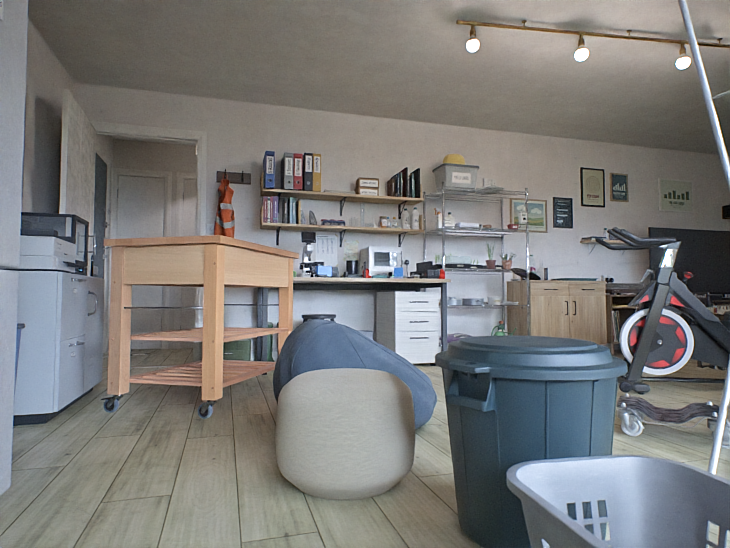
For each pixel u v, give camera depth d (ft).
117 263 8.093
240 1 9.461
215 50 11.340
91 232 12.773
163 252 7.921
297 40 10.892
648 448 6.199
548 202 17.255
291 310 10.535
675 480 3.082
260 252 9.130
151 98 13.601
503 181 16.763
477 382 3.646
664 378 10.207
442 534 3.951
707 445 6.333
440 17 9.996
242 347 13.132
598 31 10.535
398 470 4.661
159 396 9.395
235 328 10.463
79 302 8.461
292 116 14.734
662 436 6.732
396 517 4.253
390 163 15.583
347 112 15.138
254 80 12.906
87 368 9.026
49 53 11.287
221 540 3.855
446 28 10.405
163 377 8.441
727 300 17.896
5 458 4.460
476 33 10.603
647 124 16.219
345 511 4.371
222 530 4.019
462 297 16.091
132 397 9.306
